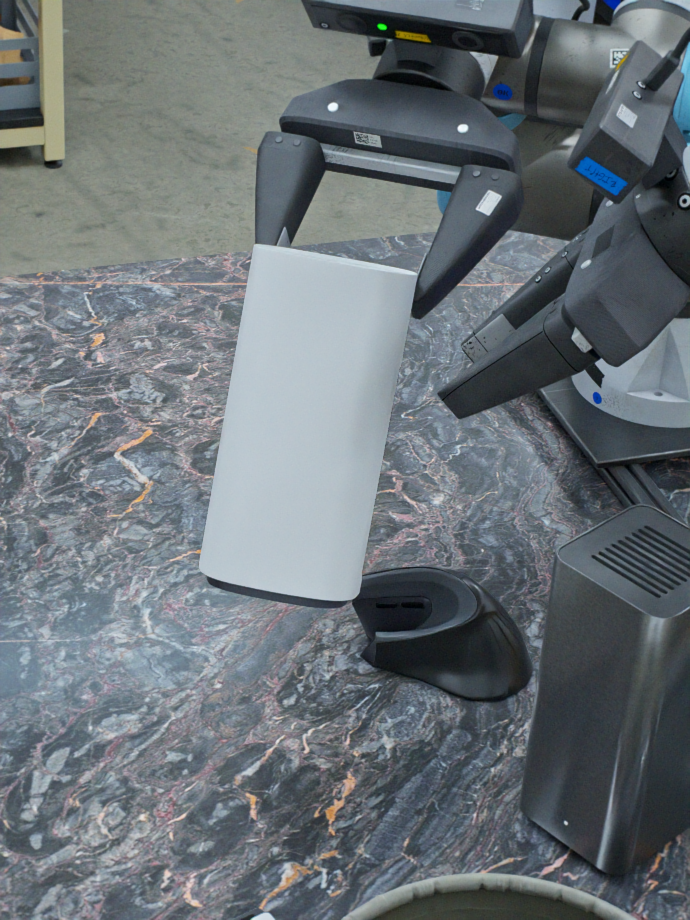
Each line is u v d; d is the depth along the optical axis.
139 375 1.538
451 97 1.136
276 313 1.042
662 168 0.945
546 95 1.262
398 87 1.146
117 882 1.100
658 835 1.128
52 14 3.721
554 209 1.427
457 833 1.147
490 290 1.684
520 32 1.103
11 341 1.568
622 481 1.425
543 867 1.129
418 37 1.124
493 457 1.473
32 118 3.819
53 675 1.240
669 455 1.446
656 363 1.460
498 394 0.987
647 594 1.038
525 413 1.526
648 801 1.098
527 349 0.959
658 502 1.403
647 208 0.948
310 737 1.207
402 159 1.139
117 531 1.369
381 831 1.145
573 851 1.141
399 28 1.121
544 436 1.501
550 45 1.255
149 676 1.245
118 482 1.417
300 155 1.139
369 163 1.147
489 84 1.270
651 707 1.052
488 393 0.990
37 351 1.558
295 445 1.047
